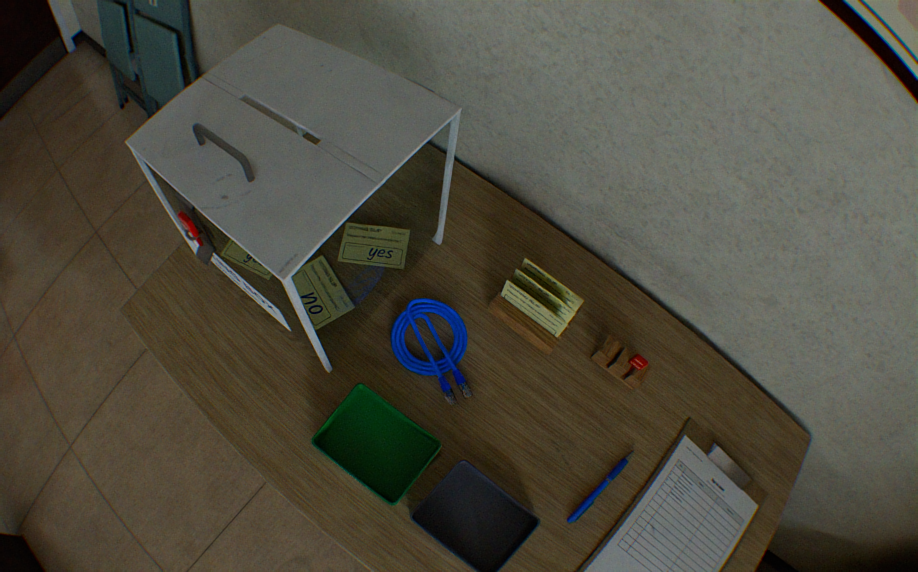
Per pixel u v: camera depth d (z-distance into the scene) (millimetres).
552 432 649
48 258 1482
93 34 1913
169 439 1271
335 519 579
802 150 394
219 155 457
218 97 494
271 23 871
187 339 664
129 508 1154
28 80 1901
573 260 766
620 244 734
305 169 454
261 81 507
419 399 658
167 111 484
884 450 520
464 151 824
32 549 987
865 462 579
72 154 1714
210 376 644
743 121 432
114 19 1246
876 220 357
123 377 1332
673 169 558
